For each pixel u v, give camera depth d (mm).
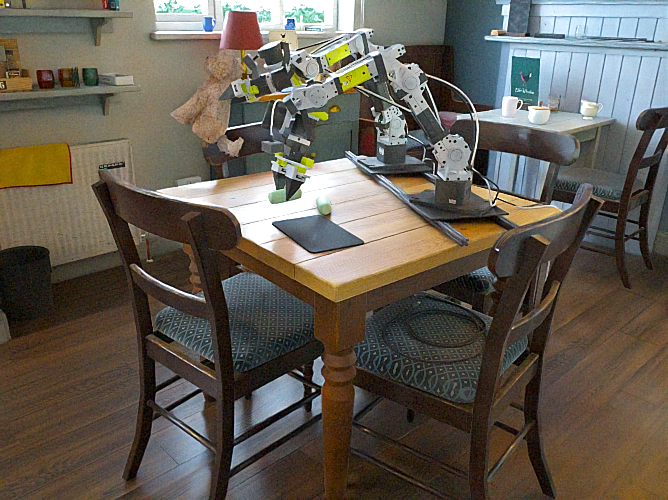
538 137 2135
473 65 4397
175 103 3132
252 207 1666
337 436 1449
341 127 3503
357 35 1811
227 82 1768
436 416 1409
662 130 3192
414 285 1496
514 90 3609
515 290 1187
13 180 2592
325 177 1991
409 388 1431
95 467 1758
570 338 2531
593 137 3340
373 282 1264
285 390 2138
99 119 2878
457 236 1424
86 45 2740
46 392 2098
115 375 2204
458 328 1582
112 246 3011
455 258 1433
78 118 2808
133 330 2517
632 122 3292
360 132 3666
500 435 1931
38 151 2626
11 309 2551
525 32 3661
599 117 3361
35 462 1773
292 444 1870
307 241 1413
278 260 1343
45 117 2705
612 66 3298
